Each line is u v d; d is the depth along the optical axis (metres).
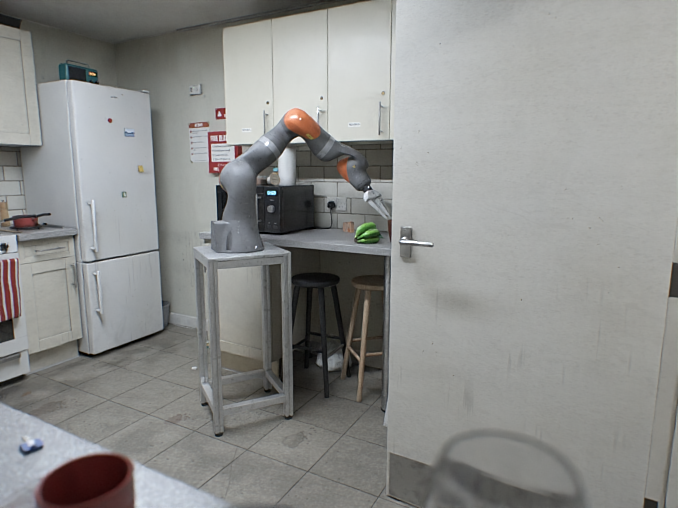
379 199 2.558
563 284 1.442
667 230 1.289
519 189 1.469
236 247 2.295
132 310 3.467
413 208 1.657
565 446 1.505
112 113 3.200
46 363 3.103
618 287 1.368
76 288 3.176
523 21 1.399
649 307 1.335
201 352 2.554
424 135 1.601
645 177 1.298
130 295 3.442
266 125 2.903
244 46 2.899
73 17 3.258
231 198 2.275
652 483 1.441
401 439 1.812
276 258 2.306
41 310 2.991
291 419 2.470
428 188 1.619
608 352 1.404
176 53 3.597
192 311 3.908
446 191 1.589
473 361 1.622
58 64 3.526
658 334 1.333
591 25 1.314
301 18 2.684
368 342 3.140
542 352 1.501
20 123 3.037
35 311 2.951
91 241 3.139
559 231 1.427
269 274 2.663
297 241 2.575
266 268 2.655
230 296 2.907
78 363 3.184
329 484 1.958
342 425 2.413
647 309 1.338
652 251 1.313
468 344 1.623
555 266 1.447
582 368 1.447
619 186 1.332
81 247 3.124
